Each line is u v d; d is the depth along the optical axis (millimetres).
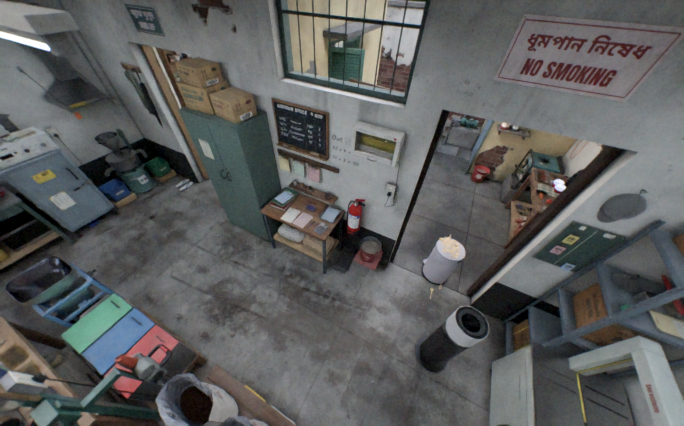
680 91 1084
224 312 2645
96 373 2221
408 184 2115
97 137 3387
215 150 2489
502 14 1193
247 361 2326
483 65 1353
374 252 2705
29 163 2600
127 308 2035
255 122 2283
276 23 1818
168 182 4180
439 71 1470
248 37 1938
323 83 1980
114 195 3594
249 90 2292
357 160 2214
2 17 442
